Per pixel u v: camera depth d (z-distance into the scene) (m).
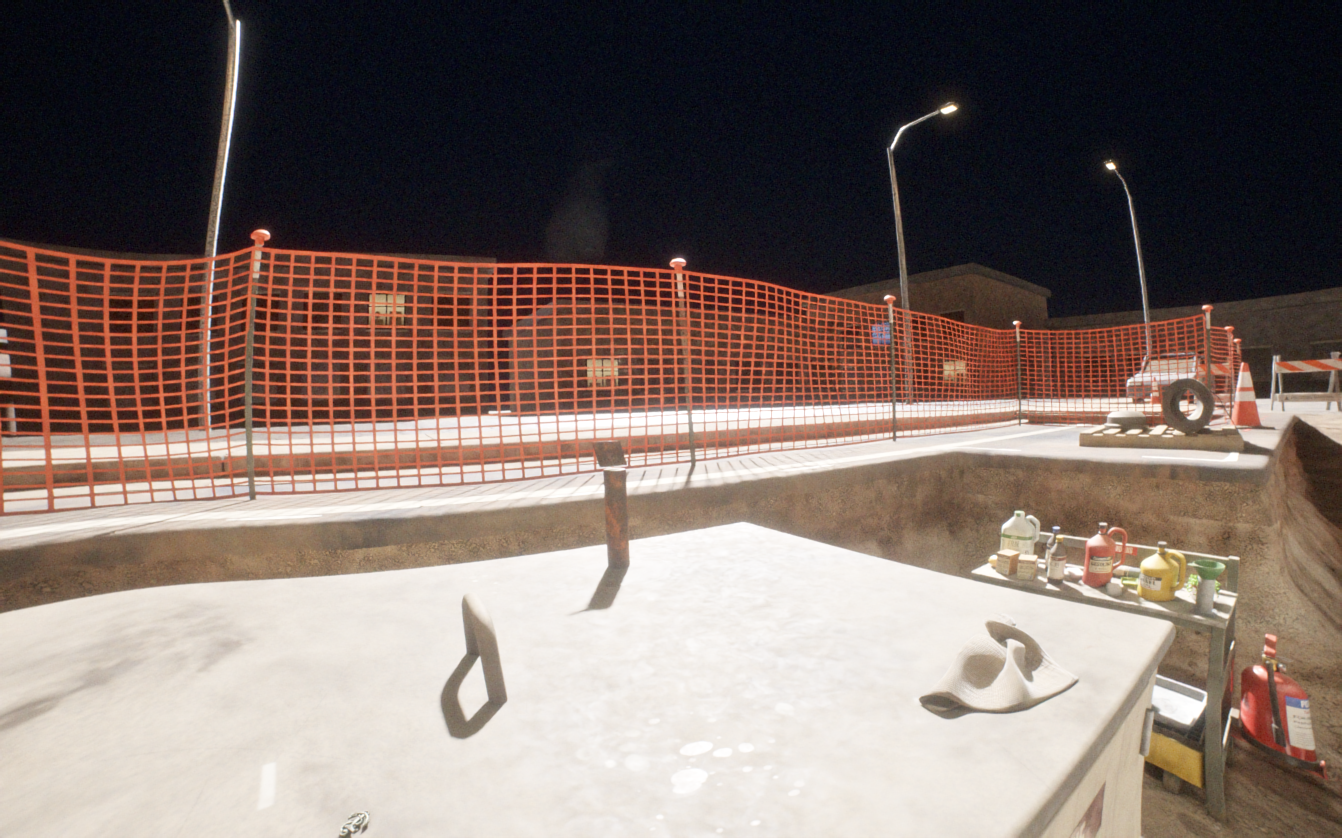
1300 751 1.486
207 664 0.501
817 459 3.453
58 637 0.557
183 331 1.839
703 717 0.503
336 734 0.415
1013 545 2.525
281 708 0.440
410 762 0.393
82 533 1.313
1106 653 0.506
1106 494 2.721
